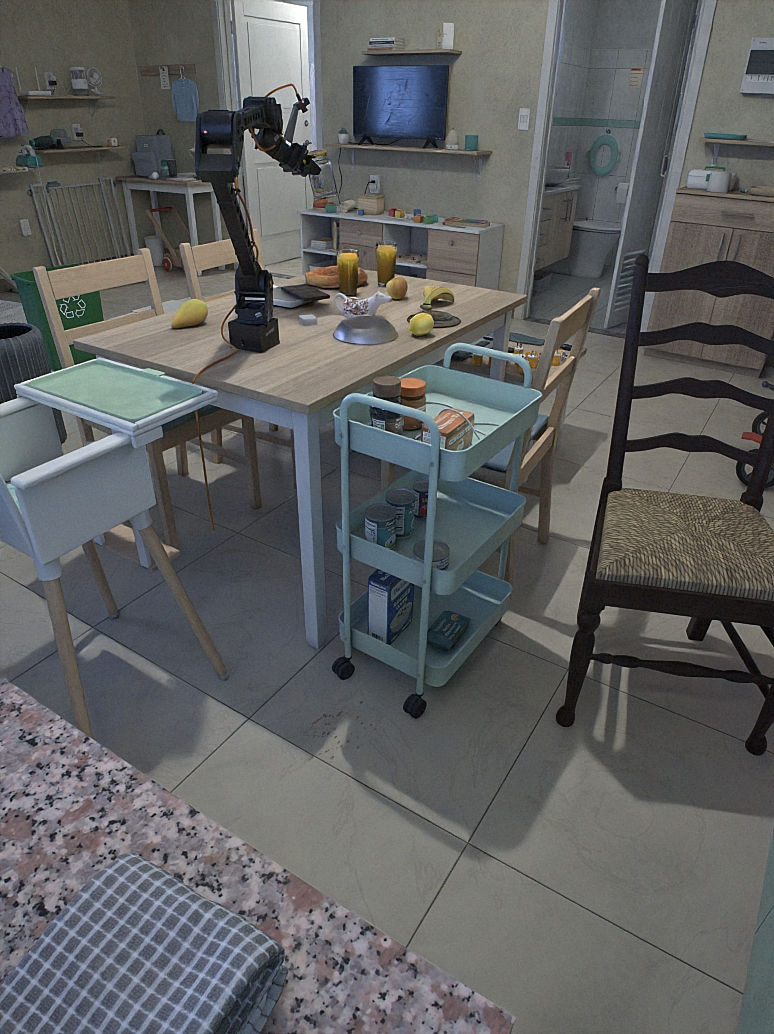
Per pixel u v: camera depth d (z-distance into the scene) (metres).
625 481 2.696
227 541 2.274
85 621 1.911
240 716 1.628
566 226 5.239
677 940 1.194
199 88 5.293
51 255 5.345
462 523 1.708
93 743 0.645
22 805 0.585
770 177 3.569
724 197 3.716
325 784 1.469
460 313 2.033
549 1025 1.077
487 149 4.318
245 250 1.531
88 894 0.450
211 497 2.523
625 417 1.606
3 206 4.995
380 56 4.412
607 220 6.313
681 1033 1.066
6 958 0.476
